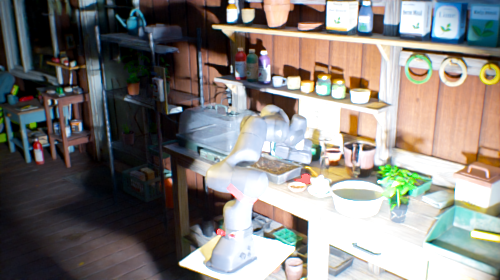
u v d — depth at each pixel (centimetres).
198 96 385.0
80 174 500.0
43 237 380.7
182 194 321.5
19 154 561.0
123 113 505.1
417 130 255.6
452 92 237.7
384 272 286.6
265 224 332.0
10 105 546.8
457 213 206.3
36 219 408.6
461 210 204.7
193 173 414.6
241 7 321.3
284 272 287.9
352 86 278.5
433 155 253.5
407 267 201.0
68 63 516.9
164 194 369.2
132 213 416.6
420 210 223.6
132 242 370.9
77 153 561.7
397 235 202.5
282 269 293.9
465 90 232.9
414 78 250.2
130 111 492.0
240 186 189.6
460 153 241.7
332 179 258.8
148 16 409.6
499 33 202.0
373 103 252.7
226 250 194.8
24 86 657.7
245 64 317.3
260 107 336.9
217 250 196.3
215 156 282.8
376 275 283.8
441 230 201.0
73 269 338.3
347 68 278.2
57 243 371.1
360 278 281.2
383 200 234.0
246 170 191.2
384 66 250.5
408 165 258.7
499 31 201.6
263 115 222.6
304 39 295.8
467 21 224.9
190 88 390.8
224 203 392.3
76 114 549.6
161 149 358.4
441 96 243.2
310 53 294.9
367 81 270.6
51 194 455.7
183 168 317.3
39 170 513.3
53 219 408.2
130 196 417.6
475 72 222.9
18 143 549.0
